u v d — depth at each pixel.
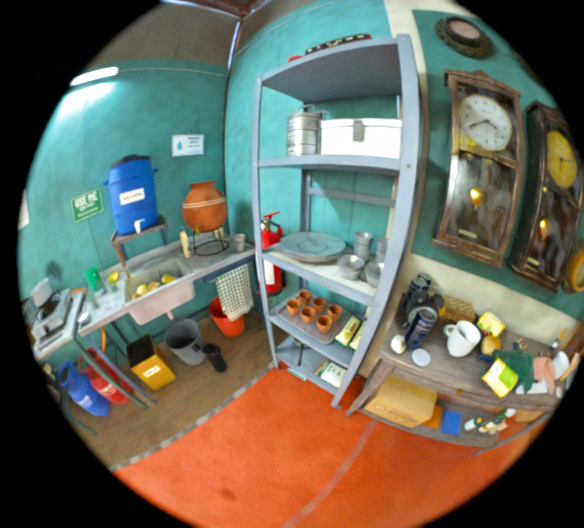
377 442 0.556
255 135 0.470
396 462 0.405
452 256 0.486
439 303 0.384
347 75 0.333
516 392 0.133
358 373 1.019
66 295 0.264
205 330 1.277
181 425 0.522
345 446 0.562
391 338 0.442
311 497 0.272
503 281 0.361
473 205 0.377
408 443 0.498
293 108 0.660
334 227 0.776
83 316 0.294
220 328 1.215
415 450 0.440
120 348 0.695
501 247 0.293
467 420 0.390
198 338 0.950
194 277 0.757
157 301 0.632
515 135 0.159
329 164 0.384
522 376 0.139
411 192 0.285
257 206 0.575
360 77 0.333
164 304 0.670
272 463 0.458
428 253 0.544
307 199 0.797
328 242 0.718
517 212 0.274
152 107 0.528
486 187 0.325
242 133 0.923
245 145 0.942
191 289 0.797
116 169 0.406
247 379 0.947
